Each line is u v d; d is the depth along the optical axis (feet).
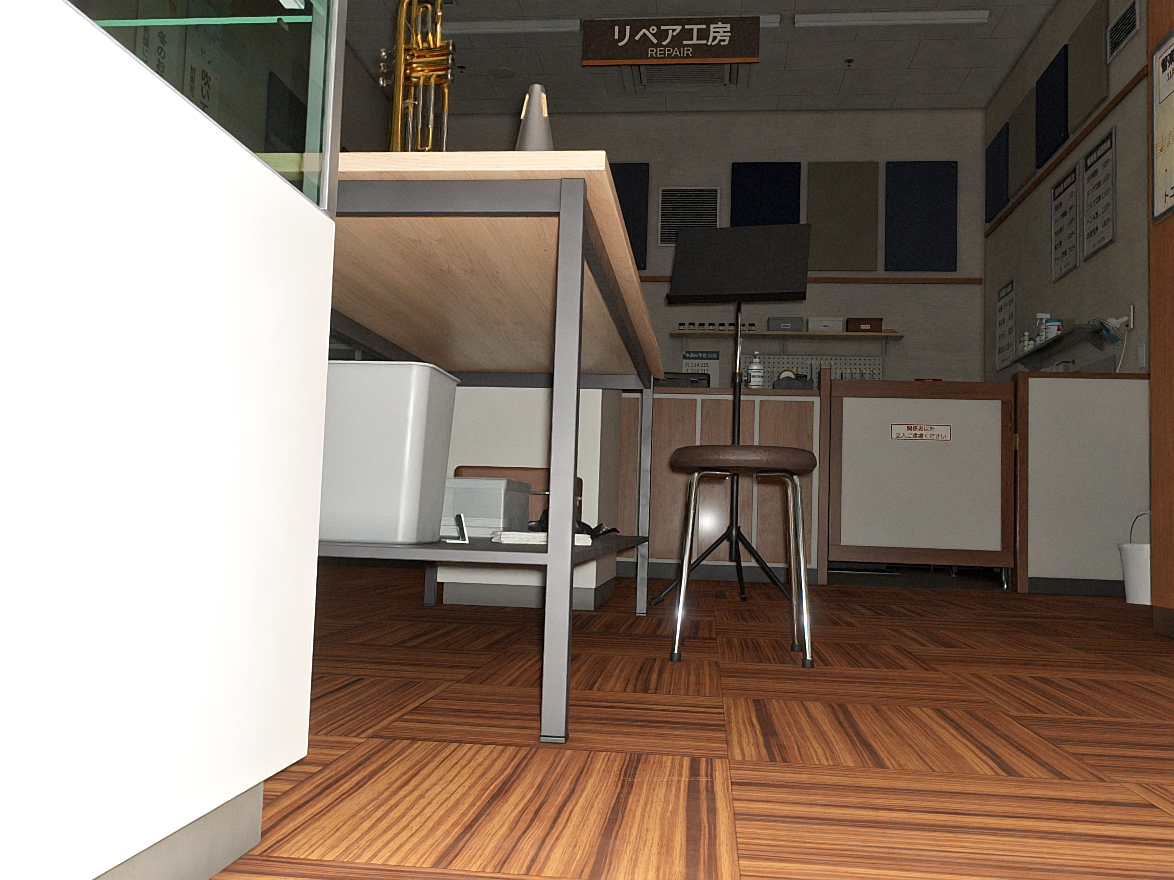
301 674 2.872
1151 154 10.446
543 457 10.756
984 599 14.450
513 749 4.122
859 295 27.084
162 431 2.107
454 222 5.176
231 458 2.416
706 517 17.006
